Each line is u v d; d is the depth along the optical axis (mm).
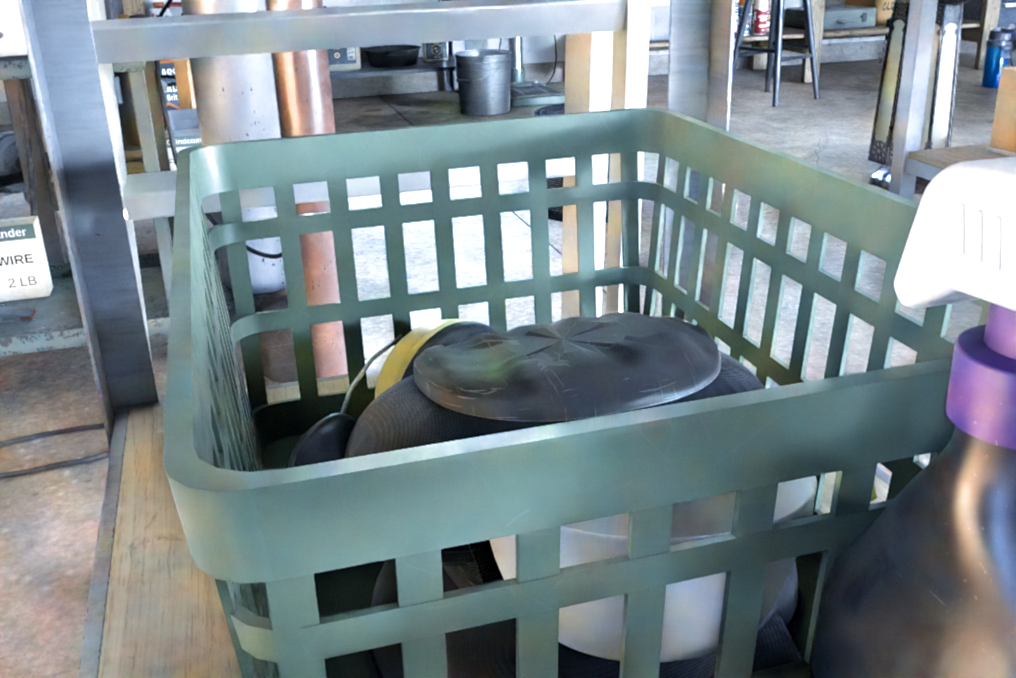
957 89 4991
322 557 249
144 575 542
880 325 466
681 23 760
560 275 698
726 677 321
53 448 1767
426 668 281
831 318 2229
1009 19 5700
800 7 5539
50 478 1670
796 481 364
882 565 268
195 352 326
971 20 5669
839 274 2496
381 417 440
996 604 231
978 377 227
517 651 290
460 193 3341
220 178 613
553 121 664
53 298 2099
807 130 4145
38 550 1475
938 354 429
